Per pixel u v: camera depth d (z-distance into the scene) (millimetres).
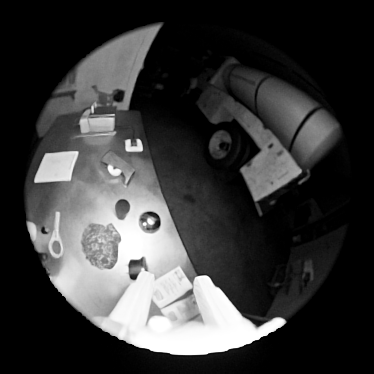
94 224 253
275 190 1206
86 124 335
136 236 318
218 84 2427
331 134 436
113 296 167
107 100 787
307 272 900
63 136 283
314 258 1327
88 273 167
